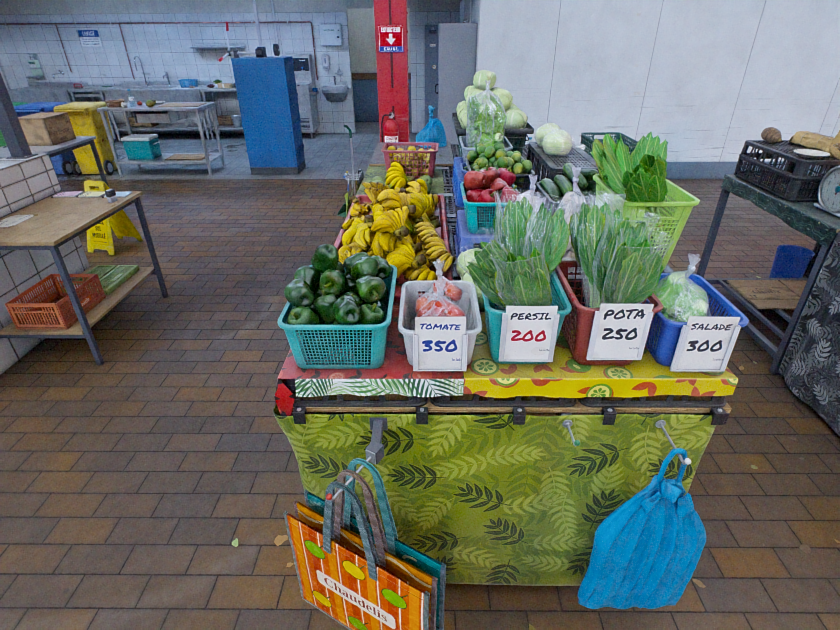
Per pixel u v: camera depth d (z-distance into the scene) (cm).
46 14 861.6
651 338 135.8
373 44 994.6
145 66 900.9
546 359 128.6
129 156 679.6
